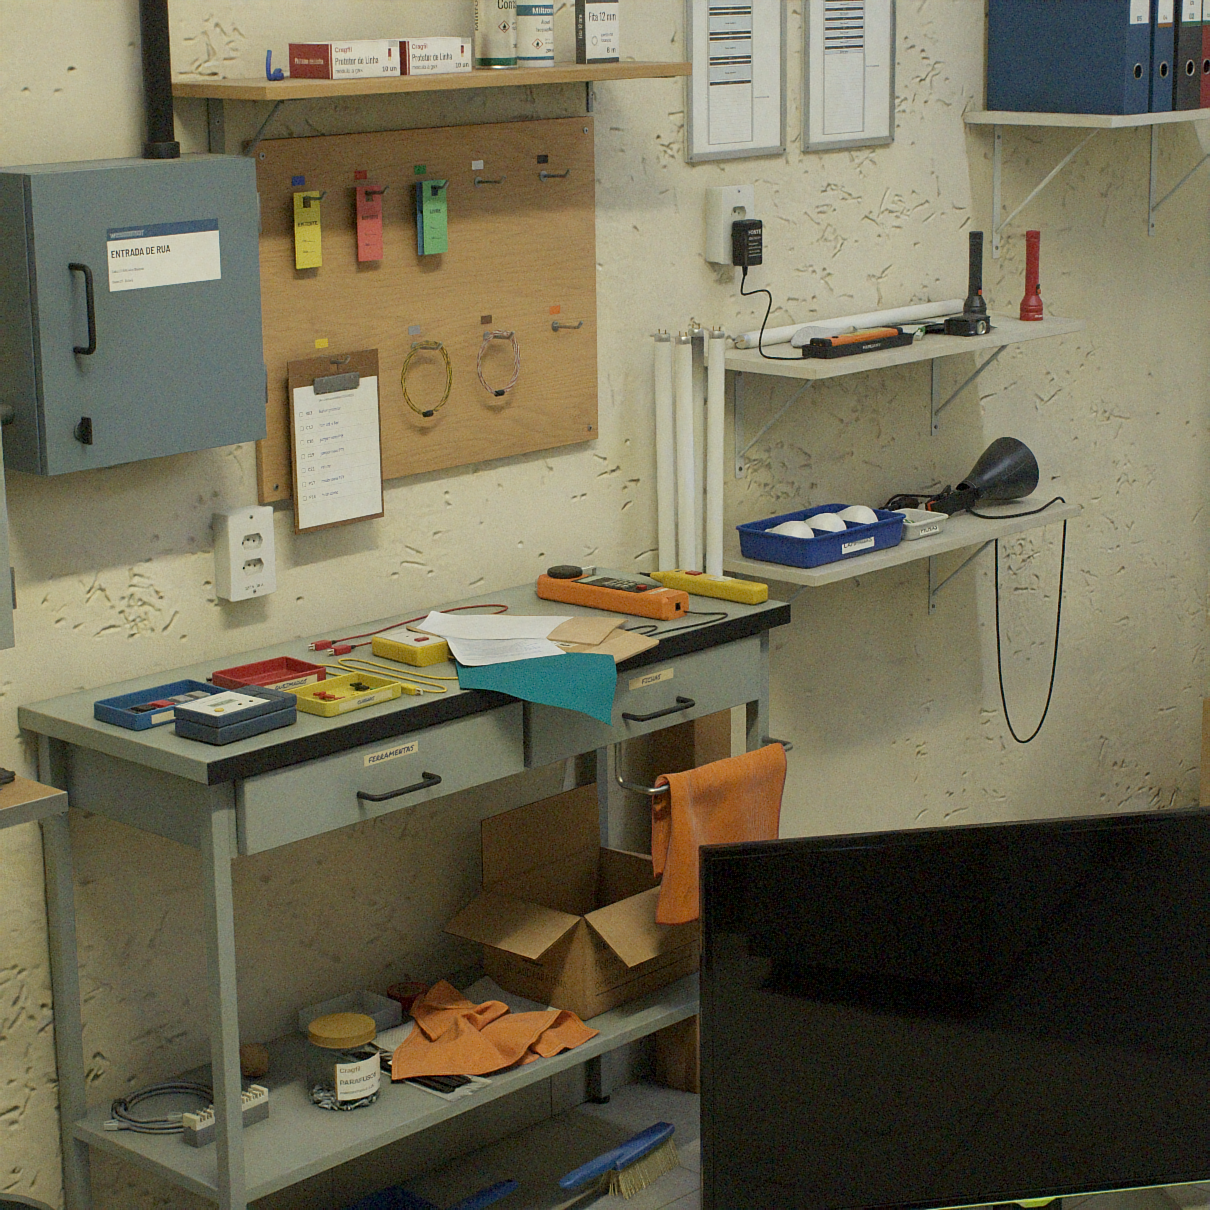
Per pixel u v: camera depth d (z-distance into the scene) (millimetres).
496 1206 4006
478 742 3541
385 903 3989
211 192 3411
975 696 5001
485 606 3959
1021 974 3817
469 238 3893
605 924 3870
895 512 4434
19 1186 3581
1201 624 5543
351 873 3931
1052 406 5043
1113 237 5106
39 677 3485
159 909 3683
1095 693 5293
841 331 4342
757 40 4291
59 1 3357
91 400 3326
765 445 4461
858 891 3740
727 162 4292
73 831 3560
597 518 4196
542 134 3967
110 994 3644
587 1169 3955
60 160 3393
